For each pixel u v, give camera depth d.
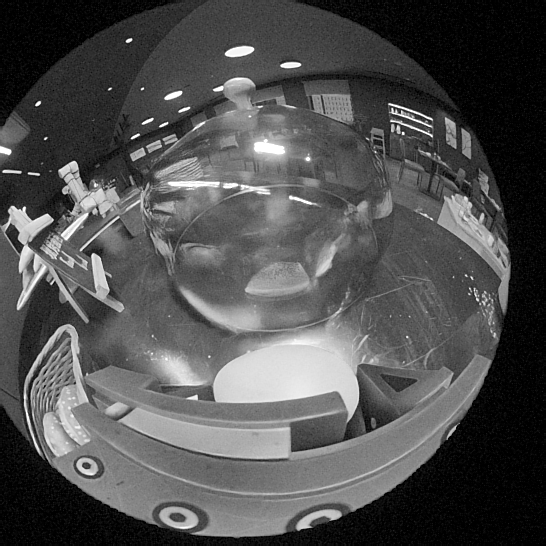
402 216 0.165
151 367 0.124
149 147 8.406
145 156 8.584
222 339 0.131
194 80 2.414
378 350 0.086
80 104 0.909
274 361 0.064
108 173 7.431
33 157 0.961
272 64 1.976
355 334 0.102
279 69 2.330
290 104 4.132
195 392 0.064
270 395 0.051
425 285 0.096
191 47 0.847
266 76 2.981
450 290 0.074
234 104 5.492
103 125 2.548
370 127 2.862
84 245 1.253
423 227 0.139
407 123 1.676
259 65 2.043
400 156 2.523
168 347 0.135
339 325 0.111
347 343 0.100
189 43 0.714
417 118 1.215
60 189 5.445
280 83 3.532
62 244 0.146
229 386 0.064
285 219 0.219
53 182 3.448
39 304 0.249
